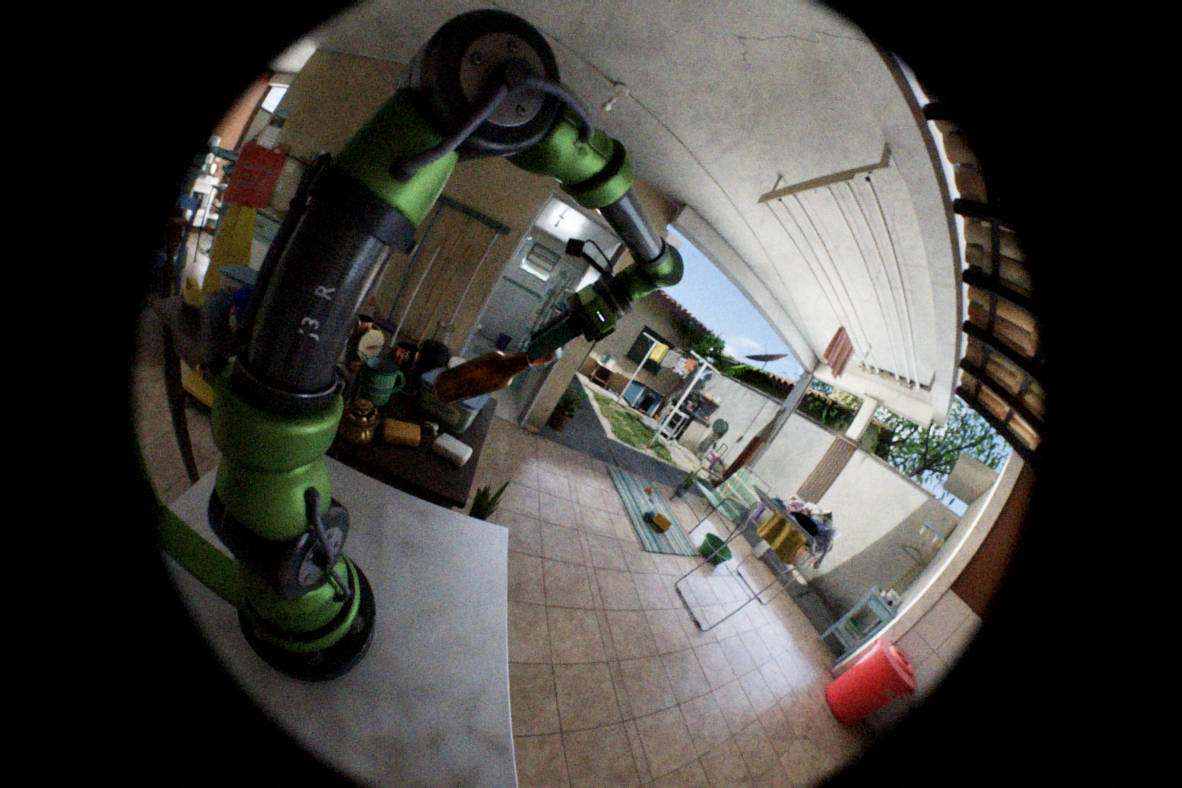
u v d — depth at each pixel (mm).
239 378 58
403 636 209
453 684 188
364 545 281
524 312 4889
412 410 635
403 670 170
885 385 1961
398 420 566
